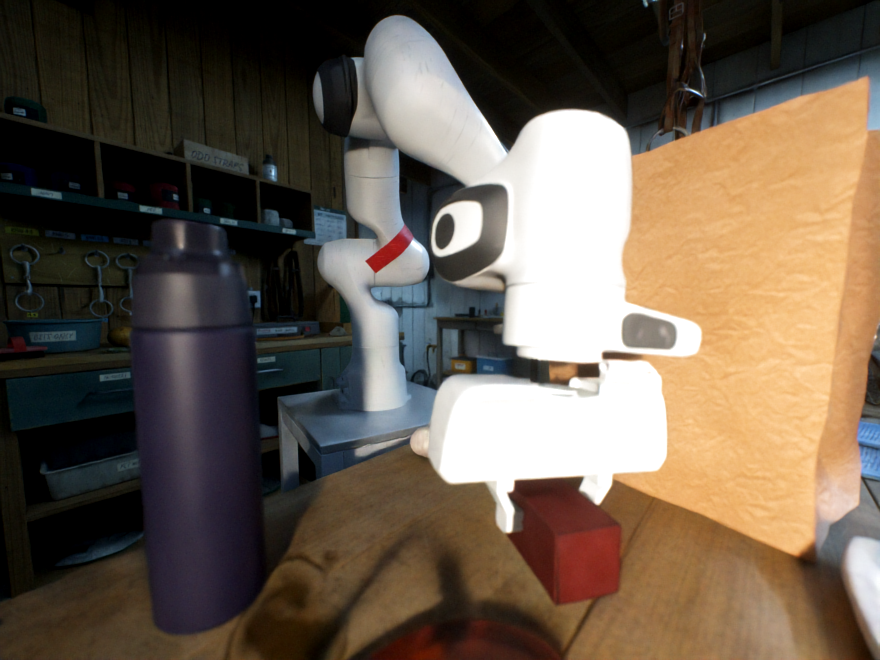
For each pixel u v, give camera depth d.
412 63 0.393
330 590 0.251
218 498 0.215
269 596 0.246
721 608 0.234
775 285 0.278
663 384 0.354
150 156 1.382
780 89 2.094
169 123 1.593
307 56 2.034
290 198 1.924
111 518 1.487
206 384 0.207
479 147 0.428
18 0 1.261
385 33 0.428
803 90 2.031
